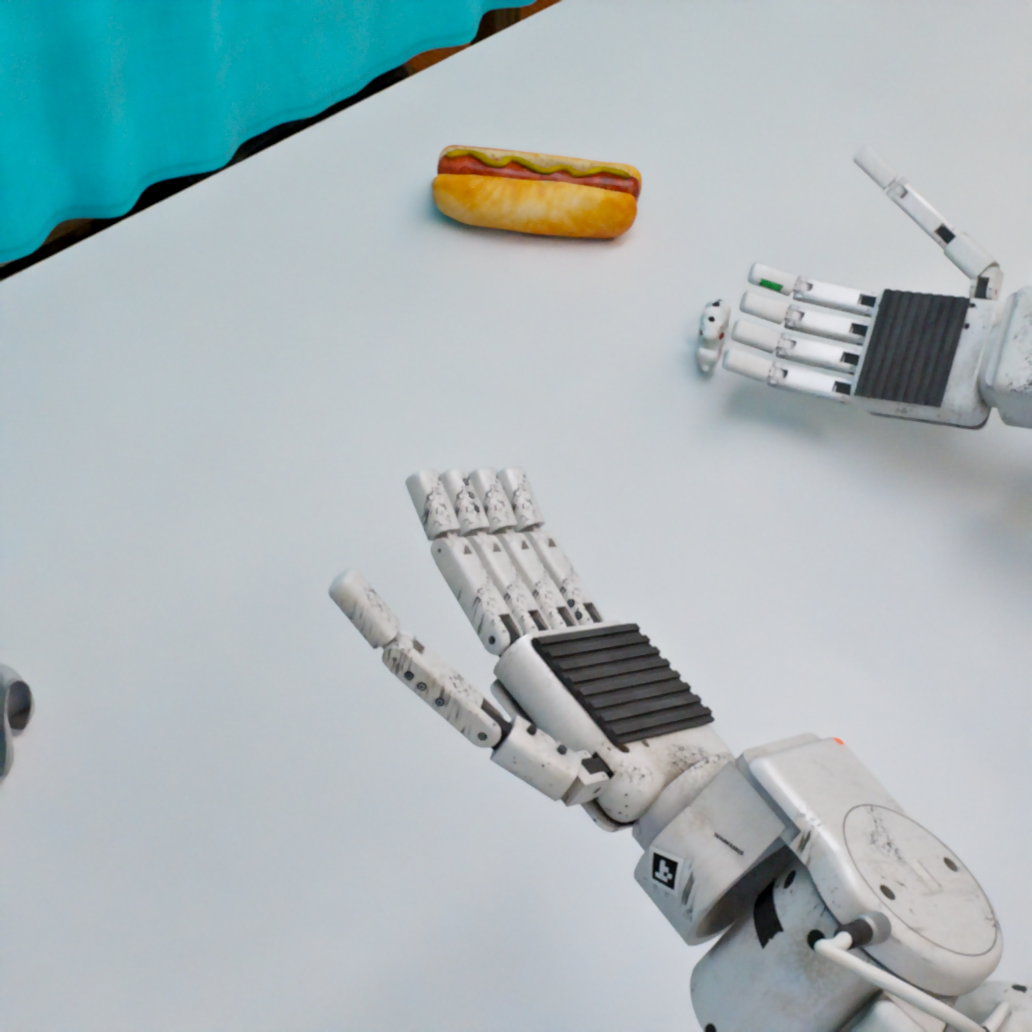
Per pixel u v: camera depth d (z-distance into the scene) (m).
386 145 1.422
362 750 1.069
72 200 1.348
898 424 1.245
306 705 1.088
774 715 1.091
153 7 1.283
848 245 1.360
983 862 1.031
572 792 0.714
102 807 1.041
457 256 1.343
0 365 1.262
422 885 1.014
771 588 1.152
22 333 1.282
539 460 1.217
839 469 1.217
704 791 0.714
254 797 1.047
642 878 0.734
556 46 1.508
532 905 1.007
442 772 1.060
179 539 1.167
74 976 0.975
